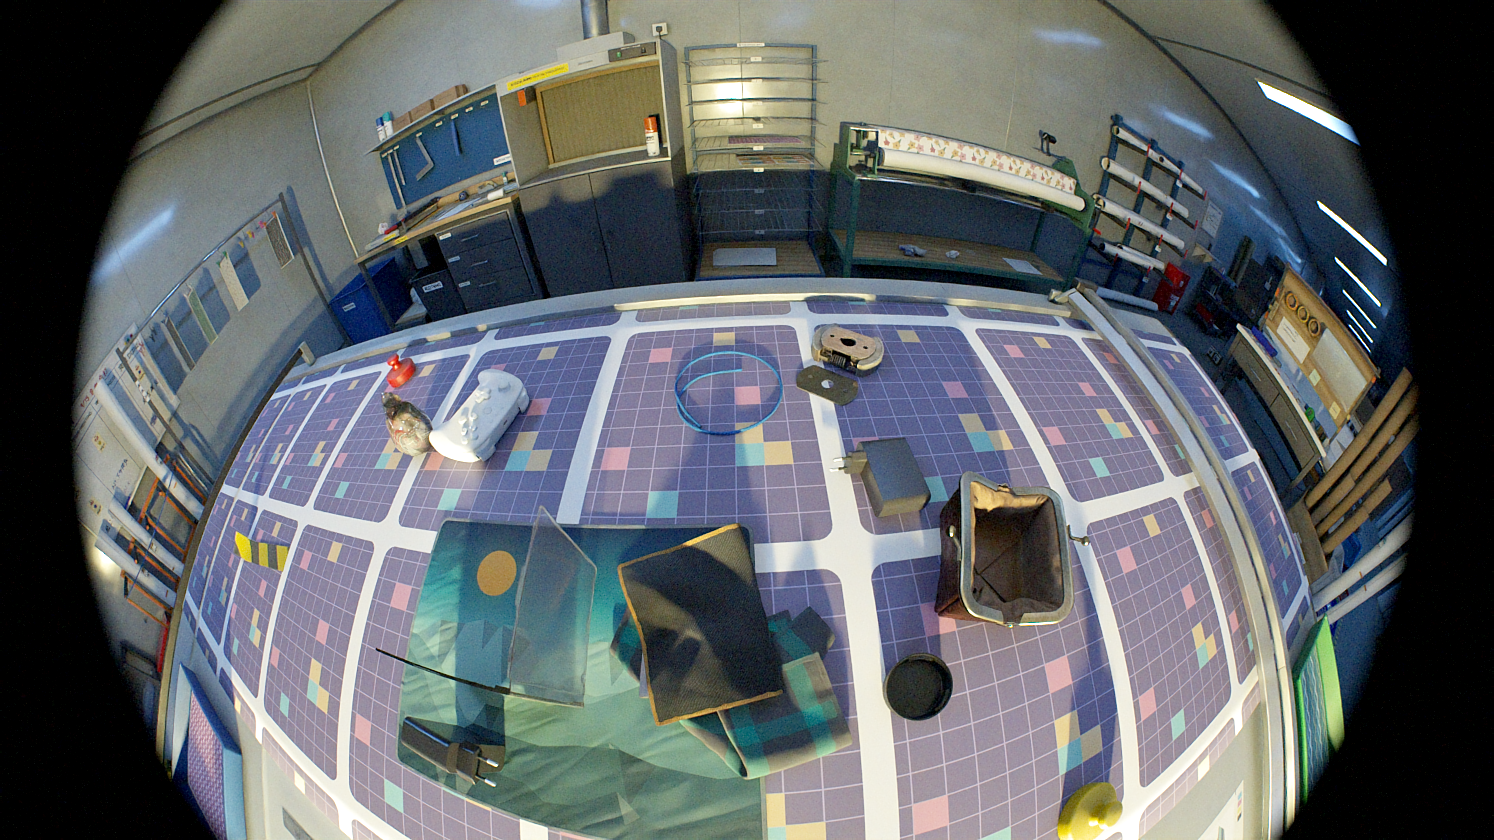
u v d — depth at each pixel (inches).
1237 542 9.02
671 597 12.66
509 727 9.56
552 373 22.23
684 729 10.19
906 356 22.18
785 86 71.99
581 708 10.46
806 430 18.61
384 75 43.64
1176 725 5.71
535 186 66.47
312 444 19.06
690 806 8.31
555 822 7.30
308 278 64.98
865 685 11.03
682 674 10.73
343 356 26.70
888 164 69.66
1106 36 34.60
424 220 76.36
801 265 92.93
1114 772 5.89
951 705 10.08
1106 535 13.39
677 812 8.14
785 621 12.71
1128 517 13.75
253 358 45.80
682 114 77.10
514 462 17.77
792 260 94.97
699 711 9.87
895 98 72.22
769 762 8.83
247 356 43.11
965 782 7.98
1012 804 6.80
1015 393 19.96
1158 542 12.38
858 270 101.92
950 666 11.06
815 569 14.07
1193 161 51.52
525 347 24.35
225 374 34.42
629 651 11.83
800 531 15.16
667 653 11.52
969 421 18.64
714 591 13.36
